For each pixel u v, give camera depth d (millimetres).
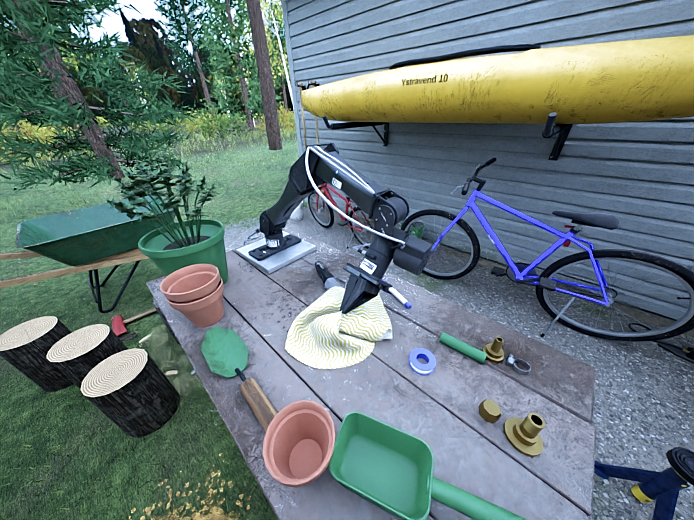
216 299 555
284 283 728
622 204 1505
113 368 1053
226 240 2880
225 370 478
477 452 362
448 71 1241
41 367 1252
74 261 1640
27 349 1191
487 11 1566
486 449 365
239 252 867
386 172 2582
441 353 508
